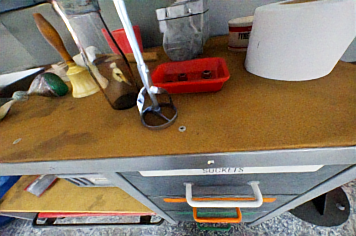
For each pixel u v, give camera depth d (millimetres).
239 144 145
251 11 504
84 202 647
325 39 175
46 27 234
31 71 444
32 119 259
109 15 526
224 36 544
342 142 129
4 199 725
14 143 209
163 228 769
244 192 310
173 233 745
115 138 182
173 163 160
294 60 202
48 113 268
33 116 268
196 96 232
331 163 148
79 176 587
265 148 138
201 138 159
